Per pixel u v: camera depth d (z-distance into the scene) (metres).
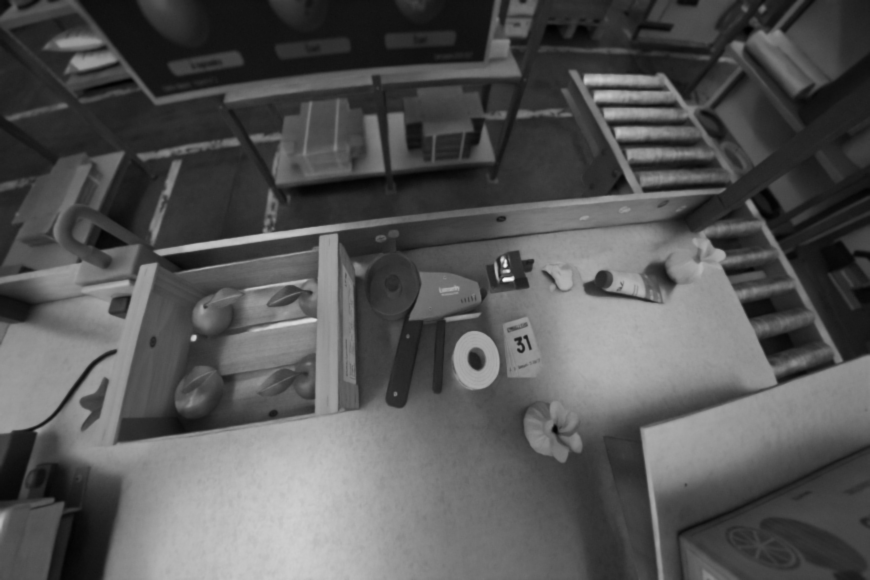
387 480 0.319
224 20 0.149
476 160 1.418
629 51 2.194
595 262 0.439
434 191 1.509
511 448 0.335
